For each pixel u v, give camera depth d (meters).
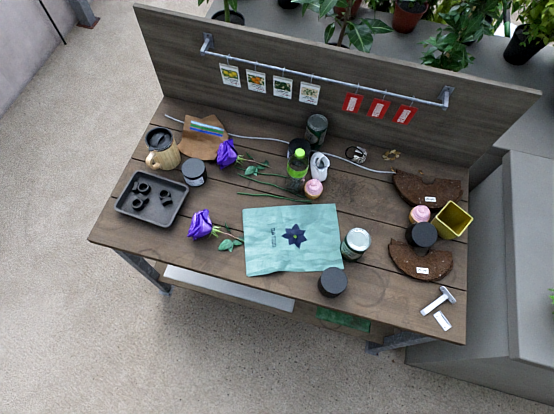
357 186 1.186
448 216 1.114
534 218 1.090
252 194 1.151
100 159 2.126
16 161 2.097
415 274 1.042
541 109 1.372
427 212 1.092
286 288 1.024
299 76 1.070
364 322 1.531
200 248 1.068
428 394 1.633
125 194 1.118
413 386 1.645
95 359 1.643
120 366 1.634
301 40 0.967
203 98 1.280
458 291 1.040
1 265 1.820
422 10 1.460
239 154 1.224
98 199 2.008
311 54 0.989
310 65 1.023
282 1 1.549
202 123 1.203
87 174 2.077
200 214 1.020
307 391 1.619
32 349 1.651
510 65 1.475
